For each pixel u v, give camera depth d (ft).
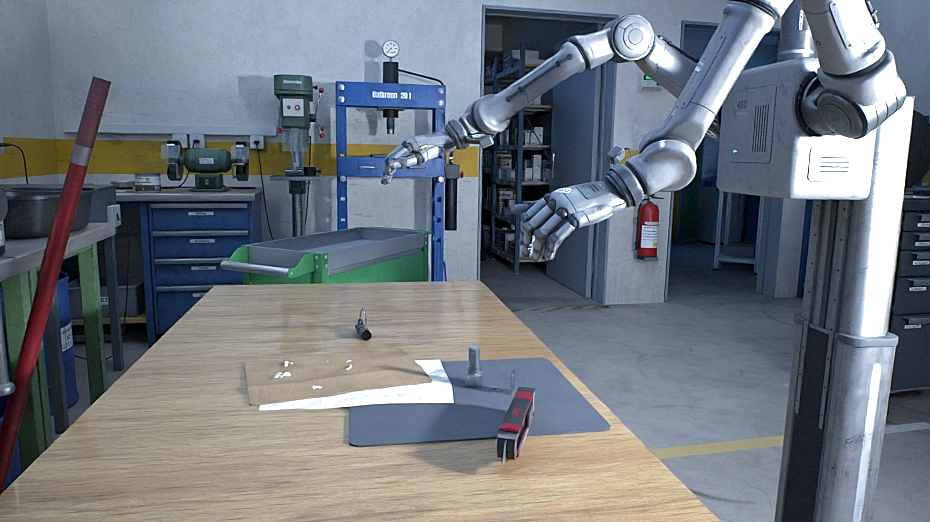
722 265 21.884
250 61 13.066
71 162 4.214
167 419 3.005
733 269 21.127
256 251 7.151
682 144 2.886
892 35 16.481
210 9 12.741
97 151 12.674
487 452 2.742
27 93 11.252
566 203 2.907
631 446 2.820
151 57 12.633
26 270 4.639
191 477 2.476
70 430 2.858
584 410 3.191
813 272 4.285
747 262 20.312
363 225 14.122
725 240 21.866
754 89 3.906
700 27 15.502
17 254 4.592
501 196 22.470
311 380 3.505
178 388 3.401
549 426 2.995
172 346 4.126
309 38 13.257
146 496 2.329
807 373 4.358
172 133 12.823
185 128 12.864
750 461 7.681
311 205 13.799
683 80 4.400
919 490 7.012
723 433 8.464
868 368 3.951
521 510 2.295
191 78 12.862
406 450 2.747
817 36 3.013
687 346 12.381
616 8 14.662
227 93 13.062
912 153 14.709
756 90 3.885
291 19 13.119
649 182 2.920
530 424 2.886
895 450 7.998
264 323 4.725
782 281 16.875
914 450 8.000
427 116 14.068
